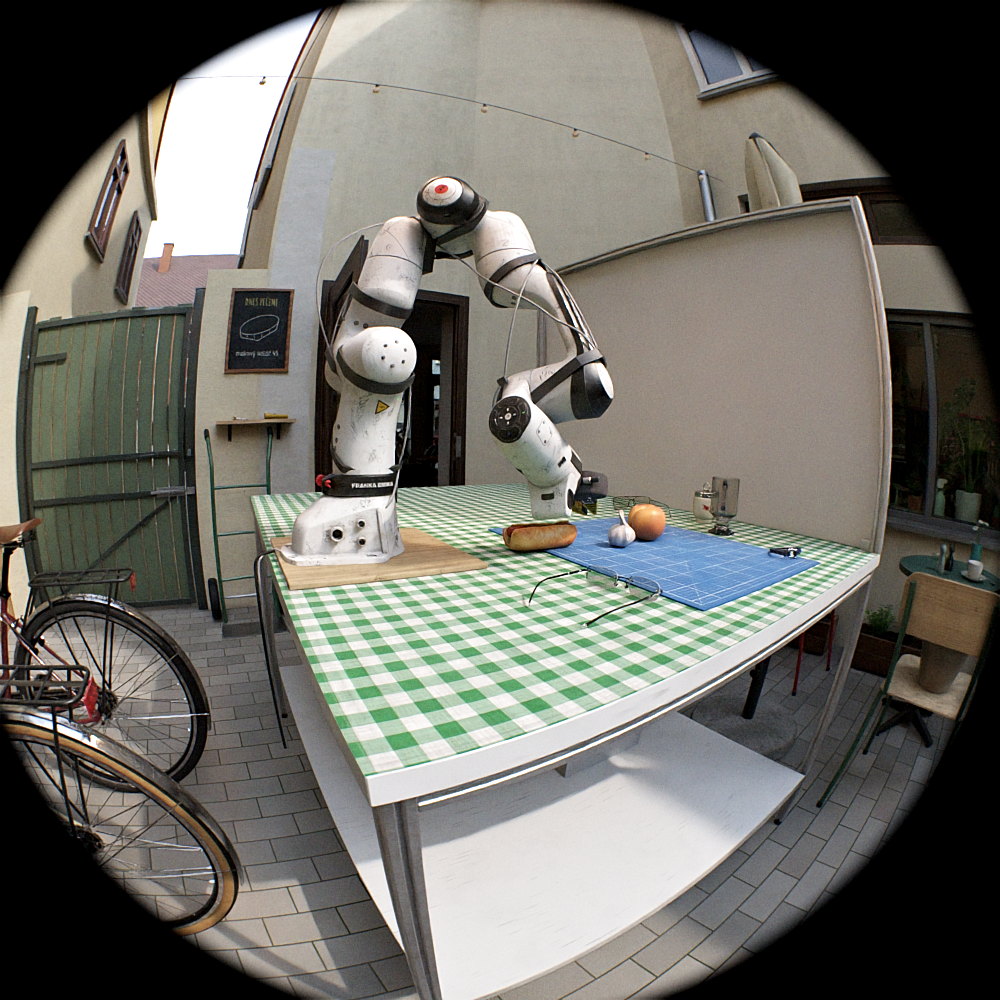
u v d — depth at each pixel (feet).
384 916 2.121
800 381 3.458
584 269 5.808
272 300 8.658
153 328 7.521
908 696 2.850
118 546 7.777
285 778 4.354
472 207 2.321
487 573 2.552
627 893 2.303
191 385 8.171
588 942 1.891
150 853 2.589
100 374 7.037
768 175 3.725
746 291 3.793
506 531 3.007
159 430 8.008
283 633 8.272
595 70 8.949
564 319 2.338
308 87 7.616
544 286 2.358
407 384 2.511
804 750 4.448
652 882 2.370
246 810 3.683
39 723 1.388
